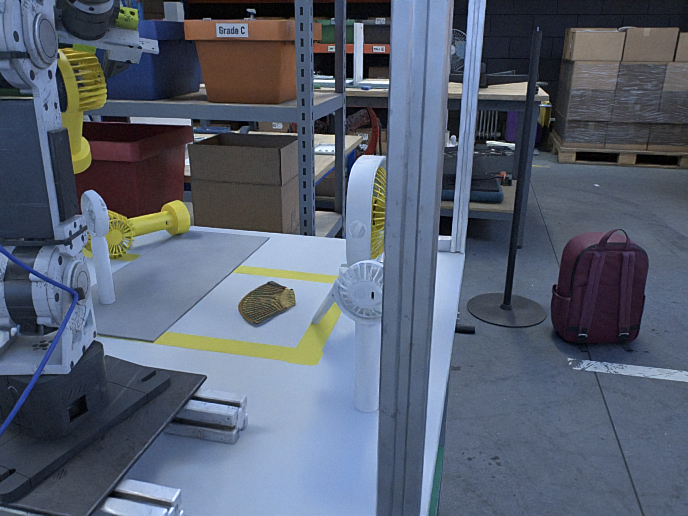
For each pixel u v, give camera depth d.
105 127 2.170
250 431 0.668
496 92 3.129
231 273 1.108
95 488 0.519
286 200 1.837
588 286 2.203
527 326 2.430
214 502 0.566
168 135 1.939
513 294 2.721
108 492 0.518
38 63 0.503
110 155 1.780
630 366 2.146
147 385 0.654
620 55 5.199
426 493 0.579
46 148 0.528
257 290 1.023
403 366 0.378
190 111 1.663
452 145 5.883
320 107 1.696
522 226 3.285
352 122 4.535
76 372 0.572
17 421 0.572
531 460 1.668
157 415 0.619
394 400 0.382
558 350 2.253
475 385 2.024
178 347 0.846
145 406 0.633
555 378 2.068
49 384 0.546
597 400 1.945
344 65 1.942
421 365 0.367
